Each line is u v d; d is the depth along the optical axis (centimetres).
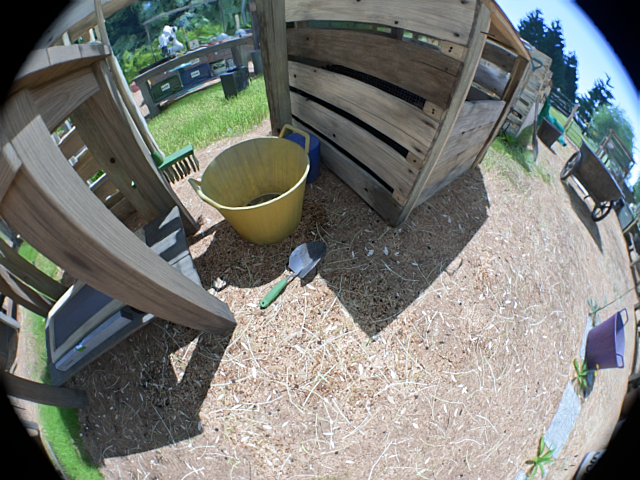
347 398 54.8
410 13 26.6
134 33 335.6
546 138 187.2
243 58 189.7
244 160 80.4
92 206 16.8
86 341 33.5
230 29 658.9
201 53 151.5
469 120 57.9
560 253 83.1
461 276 76.5
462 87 35.0
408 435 46.5
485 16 16.3
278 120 88.7
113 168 51.5
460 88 34.9
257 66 212.6
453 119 45.1
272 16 45.6
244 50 180.8
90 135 35.5
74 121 26.5
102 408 36.8
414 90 43.0
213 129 133.7
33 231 7.2
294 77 81.5
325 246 78.7
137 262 25.3
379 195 82.6
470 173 113.9
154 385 50.5
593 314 56.1
